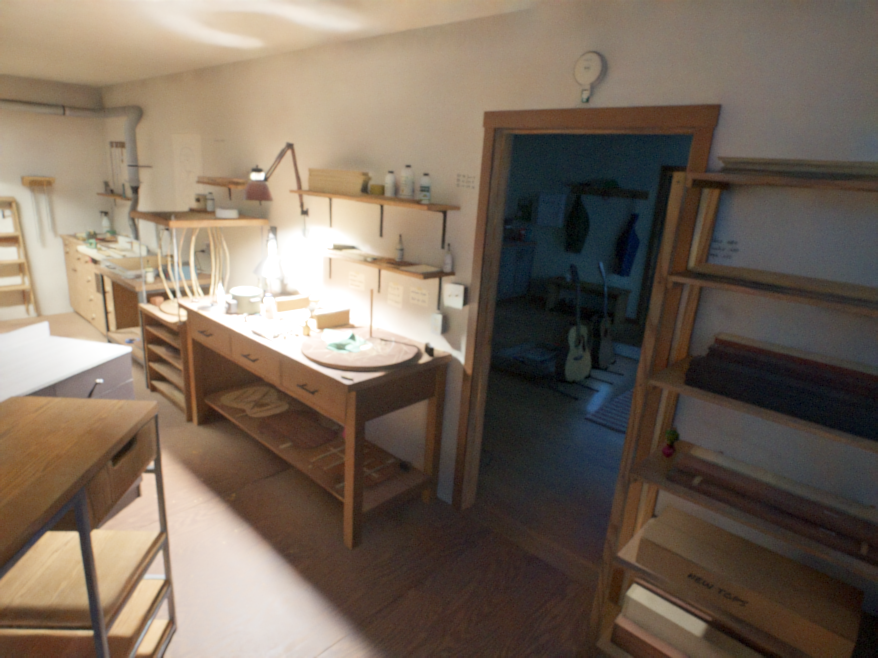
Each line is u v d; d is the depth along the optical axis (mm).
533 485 3275
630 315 7263
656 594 2025
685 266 1940
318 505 2942
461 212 2634
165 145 4887
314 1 2307
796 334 1750
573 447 3779
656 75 1915
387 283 3095
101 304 5125
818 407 1434
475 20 2398
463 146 2560
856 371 1516
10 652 1675
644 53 1931
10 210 5495
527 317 7261
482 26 2379
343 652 2055
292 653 2035
